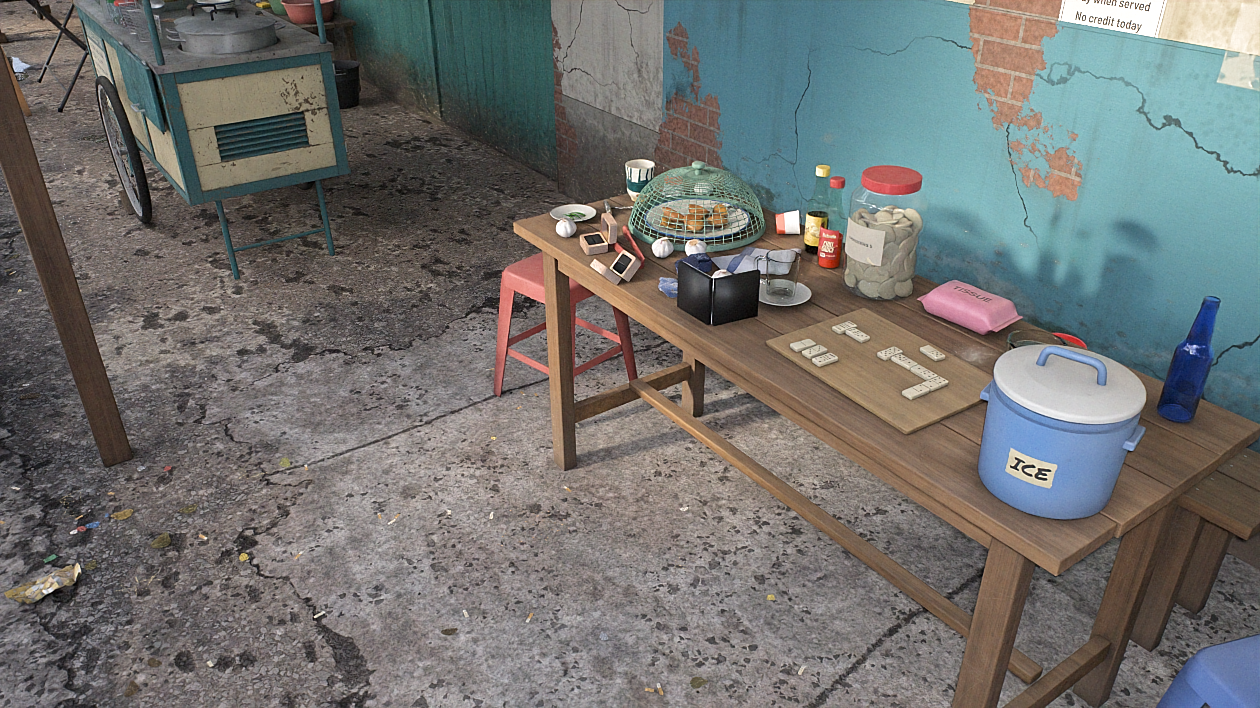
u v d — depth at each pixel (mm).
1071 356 1417
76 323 2602
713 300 1970
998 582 1533
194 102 3514
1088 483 1411
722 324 2000
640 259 2274
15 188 2390
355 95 6117
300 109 3747
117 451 2811
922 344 1905
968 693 1666
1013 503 1470
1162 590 2115
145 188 4145
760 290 2114
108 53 4257
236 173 3704
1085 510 1442
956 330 1979
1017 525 1442
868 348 1892
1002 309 1943
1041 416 1383
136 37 3813
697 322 2008
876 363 1841
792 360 1863
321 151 3863
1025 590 1534
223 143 3645
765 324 2005
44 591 2342
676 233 2379
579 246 2354
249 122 3663
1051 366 1452
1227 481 2024
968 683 1659
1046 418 1380
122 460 2831
